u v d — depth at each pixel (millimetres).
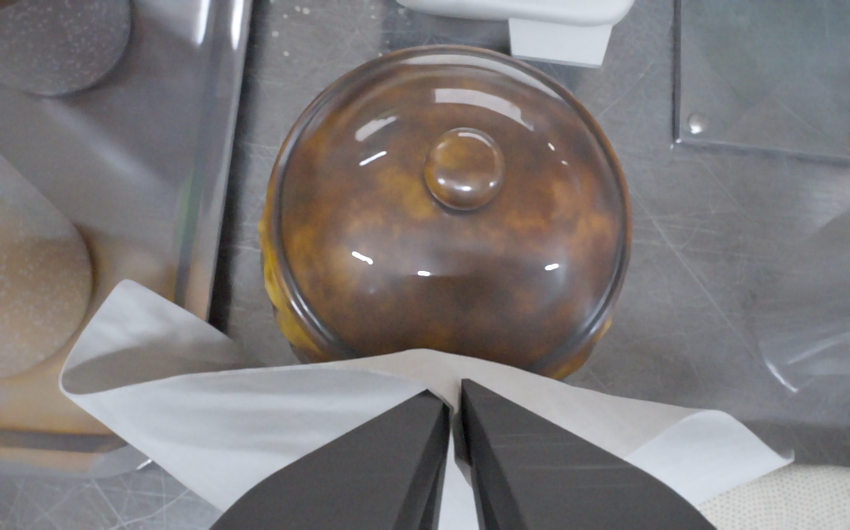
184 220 269
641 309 277
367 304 173
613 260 190
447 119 176
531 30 257
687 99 293
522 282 171
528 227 171
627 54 303
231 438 199
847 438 269
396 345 176
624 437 154
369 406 186
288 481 89
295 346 205
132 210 272
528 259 171
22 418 250
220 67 270
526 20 257
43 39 233
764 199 290
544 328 178
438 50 205
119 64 286
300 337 197
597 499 82
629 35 305
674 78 301
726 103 293
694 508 79
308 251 180
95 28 251
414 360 140
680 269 281
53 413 252
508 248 170
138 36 290
